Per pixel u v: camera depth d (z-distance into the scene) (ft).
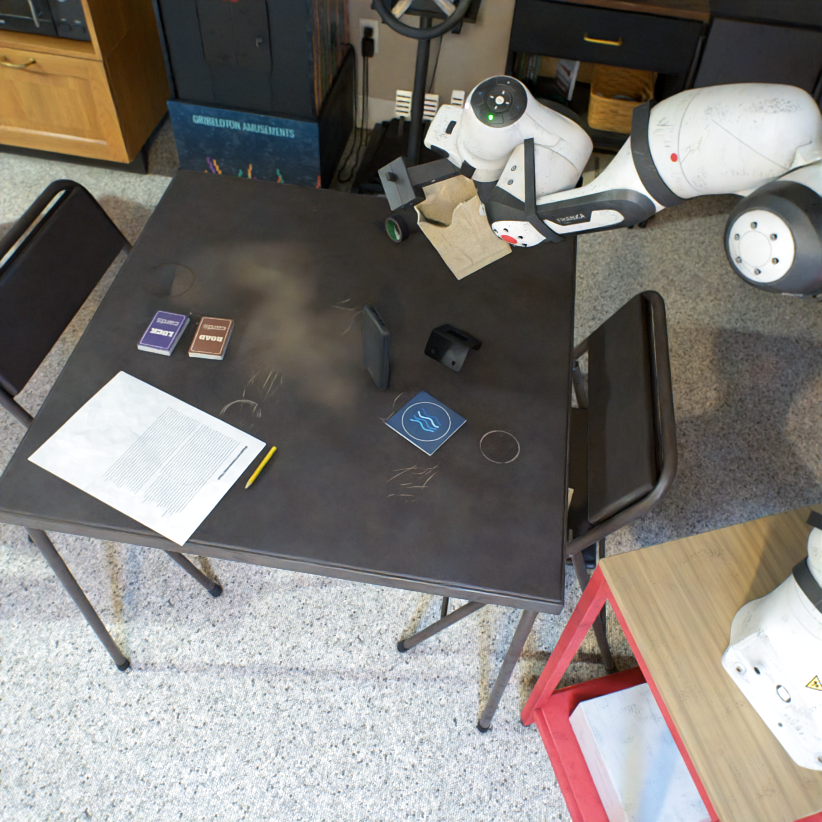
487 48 9.048
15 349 4.541
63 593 5.994
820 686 3.088
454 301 4.862
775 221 2.304
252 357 4.486
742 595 3.633
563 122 3.312
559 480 4.085
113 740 5.366
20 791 5.141
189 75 8.142
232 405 4.265
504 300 4.893
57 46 7.835
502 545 3.831
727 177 2.613
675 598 3.604
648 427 4.119
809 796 3.109
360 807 5.197
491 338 4.685
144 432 4.118
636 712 4.871
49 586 6.022
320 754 5.387
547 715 5.154
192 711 5.513
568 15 7.321
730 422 7.408
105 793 5.162
